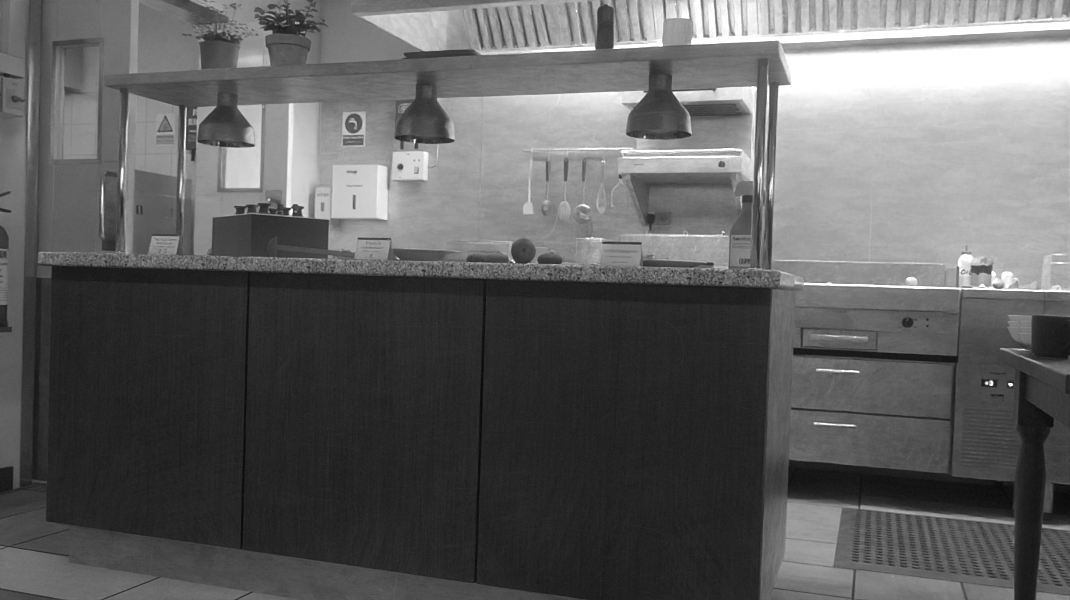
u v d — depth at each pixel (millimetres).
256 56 4637
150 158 6030
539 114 5168
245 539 2519
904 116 4562
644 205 4887
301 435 2459
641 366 2163
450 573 2325
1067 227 4340
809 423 4003
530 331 2250
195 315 2564
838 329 4076
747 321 2085
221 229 2832
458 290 2310
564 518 2228
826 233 4685
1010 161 4414
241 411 2519
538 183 5174
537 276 2211
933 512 3842
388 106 5468
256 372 2502
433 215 5382
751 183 2636
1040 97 4371
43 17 3763
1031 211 4388
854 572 2972
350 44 5551
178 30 5949
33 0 3704
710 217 4871
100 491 2676
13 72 3580
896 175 4577
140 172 5319
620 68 2404
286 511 2477
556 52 2390
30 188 3725
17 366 3708
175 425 2590
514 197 5220
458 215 5331
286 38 2768
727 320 2099
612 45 2561
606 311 2189
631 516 2175
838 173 4664
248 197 4660
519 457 2263
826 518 3675
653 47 2309
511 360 2267
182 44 5941
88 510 2691
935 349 3840
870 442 3925
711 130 4761
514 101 5214
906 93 4558
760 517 2080
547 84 2622
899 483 4424
